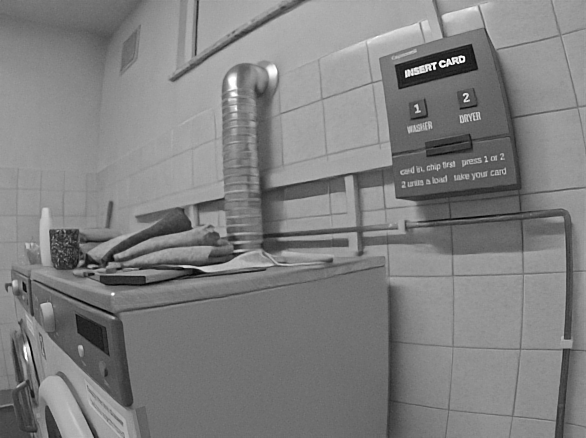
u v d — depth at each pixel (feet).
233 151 3.122
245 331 1.468
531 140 1.894
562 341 1.639
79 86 6.652
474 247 2.185
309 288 1.796
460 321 2.234
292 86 3.271
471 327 2.176
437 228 2.370
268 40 3.524
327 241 3.014
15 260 5.537
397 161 2.213
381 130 2.660
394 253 2.596
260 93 3.446
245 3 4.120
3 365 5.077
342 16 2.891
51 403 1.505
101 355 1.159
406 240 2.531
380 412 2.300
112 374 1.091
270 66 3.408
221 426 1.324
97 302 1.168
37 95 5.944
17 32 5.512
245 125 3.146
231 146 3.137
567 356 1.617
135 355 1.102
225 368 1.373
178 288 1.258
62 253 2.359
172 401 1.180
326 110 3.011
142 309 1.148
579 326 1.656
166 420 1.150
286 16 3.350
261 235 3.206
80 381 1.477
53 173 6.222
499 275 2.065
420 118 2.095
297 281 1.735
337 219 2.946
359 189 2.803
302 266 1.912
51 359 2.015
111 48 6.892
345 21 2.873
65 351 1.605
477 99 1.835
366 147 2.755
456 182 1.951
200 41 4.777
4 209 5.431
